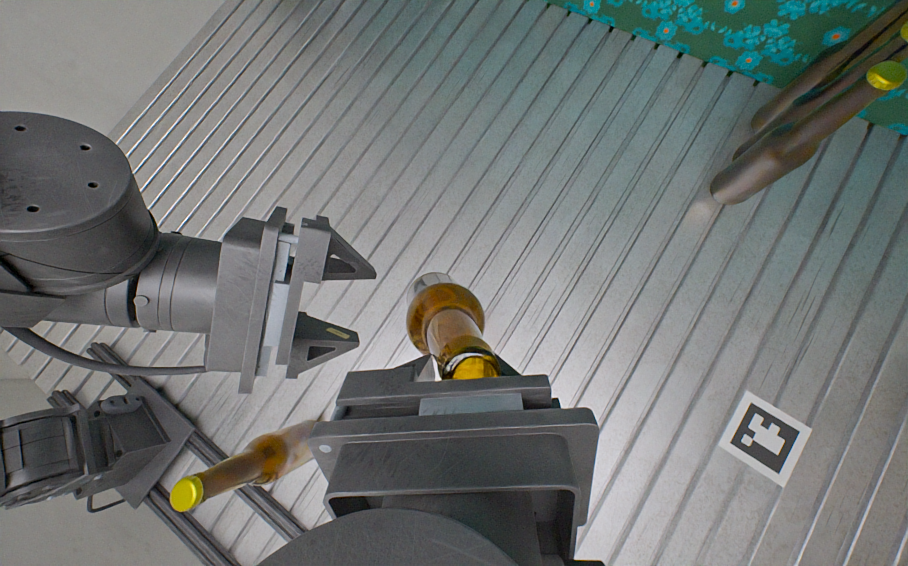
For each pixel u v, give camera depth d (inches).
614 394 20.00
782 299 20.13
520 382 5.32
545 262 21.81
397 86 26.33
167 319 7.24
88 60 27.41
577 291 21.15
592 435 4.67
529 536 4.25
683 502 18.23
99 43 27.40
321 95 26.99
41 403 34.88
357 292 22.82
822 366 18.68
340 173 25.12
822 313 19.31
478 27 26.74
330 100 27.01
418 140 25.00
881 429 17.72
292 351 9.12
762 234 20.65
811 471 17.65
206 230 25.74
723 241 20.83
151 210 26.33
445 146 24.64
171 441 20.89
